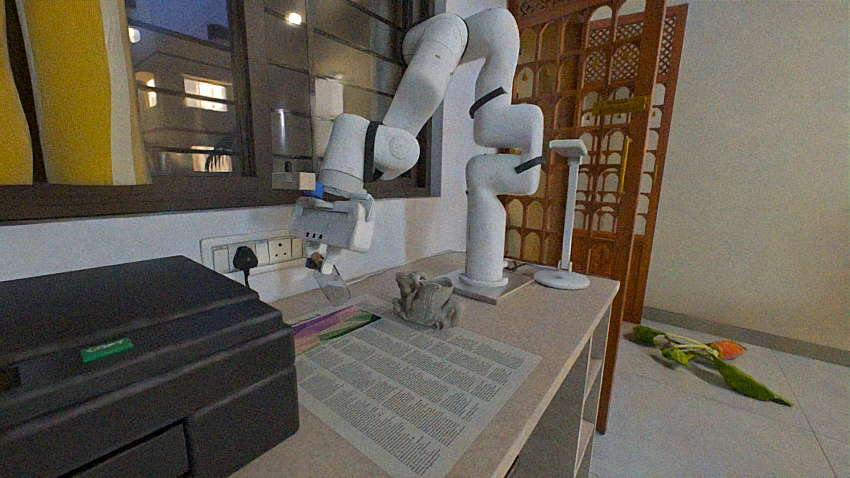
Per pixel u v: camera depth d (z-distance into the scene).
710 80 2.067
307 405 0.396
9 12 0.380
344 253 0.866
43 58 0.337
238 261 0.629
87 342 0.253
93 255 0.492
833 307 1.879
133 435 0.234
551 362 0.501
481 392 0.427
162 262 0.451
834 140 1.795
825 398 1.594
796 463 1.221
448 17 0.602
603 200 2.526
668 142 2.236
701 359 1.916
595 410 0.978
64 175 0.363
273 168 0.740
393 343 0.545
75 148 0.361
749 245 2.059
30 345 0.237
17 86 0.392
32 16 0.328
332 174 0.528
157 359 0.242
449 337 0.570
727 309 2.165
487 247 0.781
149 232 0.540
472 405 0.403
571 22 2.250
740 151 2.027
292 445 0.338
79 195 0.507
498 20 0.649
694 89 2.119
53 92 0.345
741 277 2.102
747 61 1.957
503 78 0.718
